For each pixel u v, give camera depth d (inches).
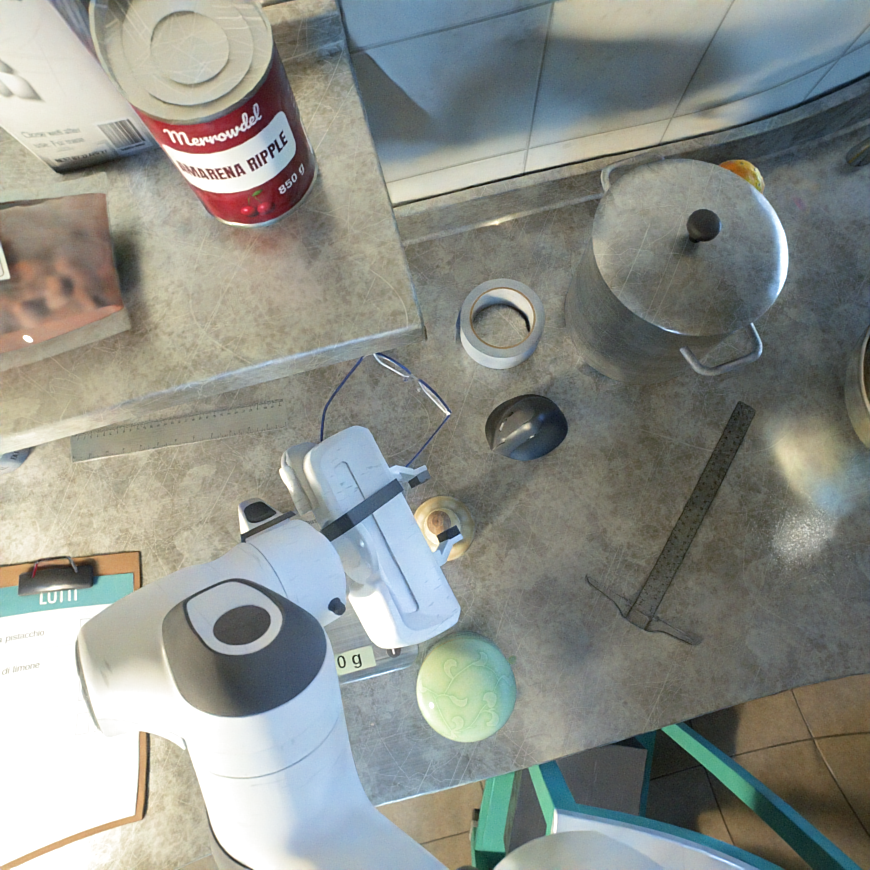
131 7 13.20
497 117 24.91
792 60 26.74
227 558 15.83
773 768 57.07
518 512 27.99
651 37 22.65
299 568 15.86
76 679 26.80
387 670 26.03
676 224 22.22
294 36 17.63
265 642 11.89
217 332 16.41
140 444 29.23
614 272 22.19
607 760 46.26
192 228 17.14
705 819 56.31
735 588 26.94
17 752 26.31
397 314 16.35
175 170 17.59
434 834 56.74
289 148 15.11
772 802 31.43
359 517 18.13
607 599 27.04
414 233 30.43
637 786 45.76
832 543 27.20
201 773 12.01
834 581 26.84
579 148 28.53
